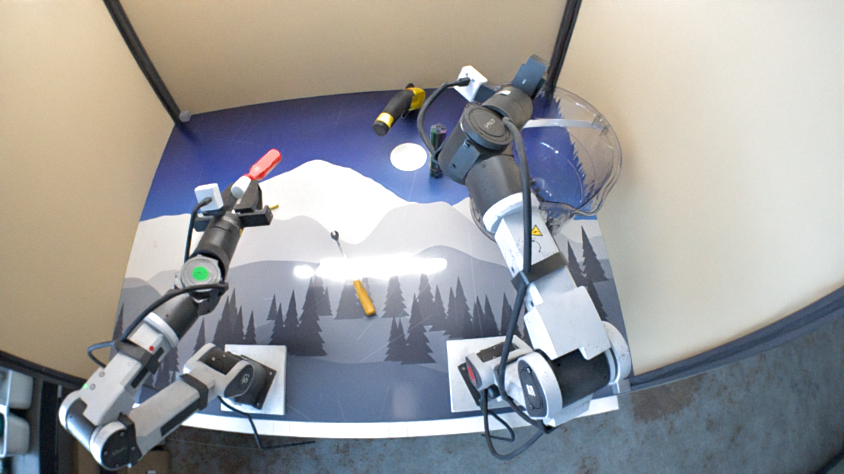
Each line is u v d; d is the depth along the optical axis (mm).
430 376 713
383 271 818
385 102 1061
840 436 1124
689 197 522
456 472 1329
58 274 567
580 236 853
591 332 299
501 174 352
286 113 1051
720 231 450
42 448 610
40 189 516
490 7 843
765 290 357
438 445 1383
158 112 959
